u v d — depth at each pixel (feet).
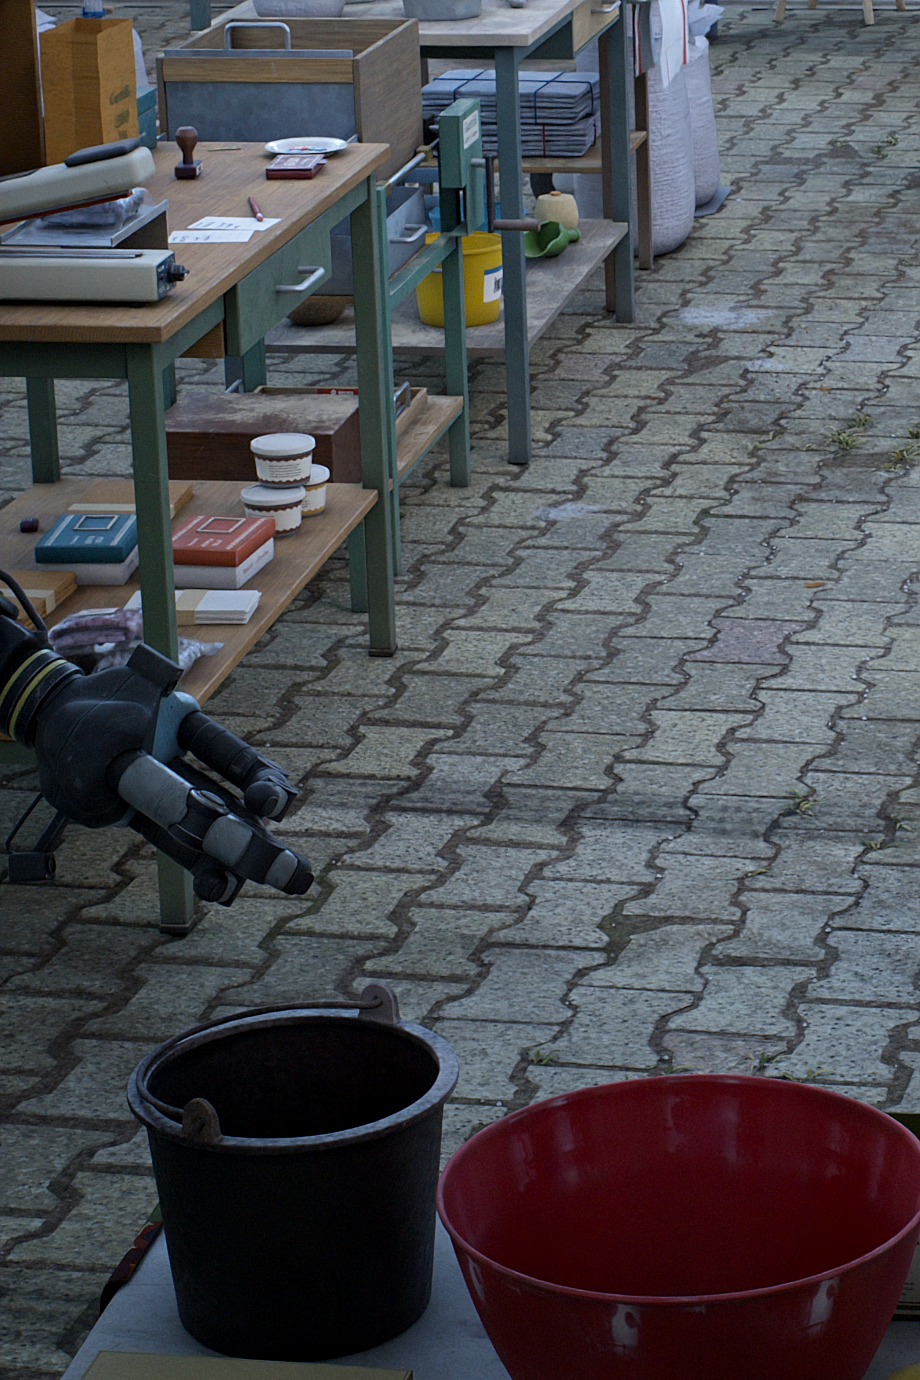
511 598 20.567
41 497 19.343
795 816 17.339
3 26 18.041
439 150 22.232
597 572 21.018
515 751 18.226
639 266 28.453
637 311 27.115
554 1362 6.898
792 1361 6.878
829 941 15.908
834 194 31.077
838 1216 7.504
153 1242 8.054
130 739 7.740
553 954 15.804
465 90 27.207
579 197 28.792
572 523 21.948
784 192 31.224
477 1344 7.604
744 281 28.007
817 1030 15.035
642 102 28.149
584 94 27.483
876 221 30.050
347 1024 7.934
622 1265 7.573
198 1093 7.848
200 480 20.257
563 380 25.239
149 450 15.560
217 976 15.621
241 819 7.703
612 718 18.658
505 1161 7.442
